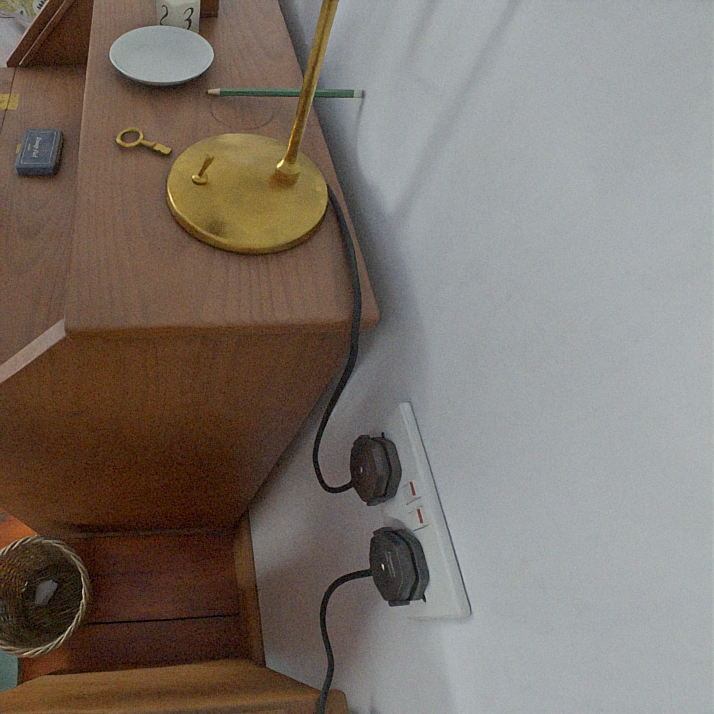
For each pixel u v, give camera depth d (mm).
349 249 382
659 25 175
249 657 1024
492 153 273
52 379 439
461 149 302
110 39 542
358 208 464
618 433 200
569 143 220
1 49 1956
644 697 187
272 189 396
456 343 316
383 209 412
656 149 179
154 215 404
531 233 246
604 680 206
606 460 206
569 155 220
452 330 320
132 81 501
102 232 393
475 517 299
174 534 1161
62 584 1164
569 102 218
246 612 1049
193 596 1167
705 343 165
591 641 213
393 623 411
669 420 178
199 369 439
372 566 381
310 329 366
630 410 194
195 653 1105
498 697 276
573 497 224
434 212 336
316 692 453
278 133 464
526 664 254
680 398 174
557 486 233
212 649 1110
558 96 224
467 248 301
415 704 373
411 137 361
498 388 276
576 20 211
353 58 457
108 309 355
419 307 361
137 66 509
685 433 172
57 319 675
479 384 293
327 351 424
